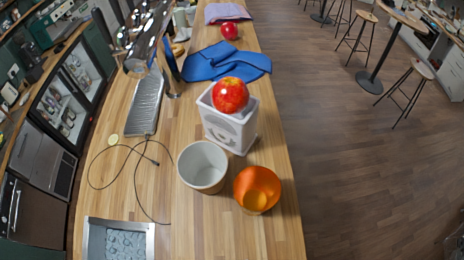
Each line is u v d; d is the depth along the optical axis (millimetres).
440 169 1376
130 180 629
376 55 2487
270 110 570
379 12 3702
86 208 562
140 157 672
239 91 346
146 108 779
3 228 517
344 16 3262
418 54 2605
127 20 3548
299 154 1648
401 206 1267
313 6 3468
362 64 2337
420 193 1291
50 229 1005
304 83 2123
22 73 1157
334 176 1511
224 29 737
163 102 823
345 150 1637
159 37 531
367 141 1671
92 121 1932
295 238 375
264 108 575
